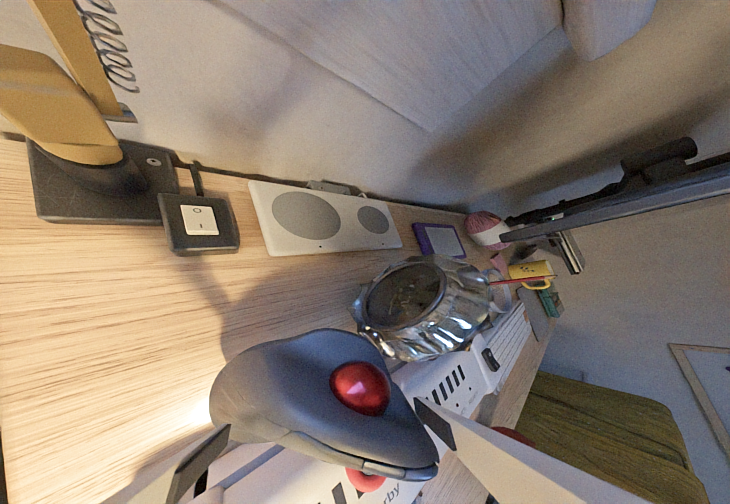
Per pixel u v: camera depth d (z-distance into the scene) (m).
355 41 0.108
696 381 0.625
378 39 0.109
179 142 0.164
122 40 0.099
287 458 0.112
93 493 0.097
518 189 0.475
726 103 0.269
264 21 0.093
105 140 0.093
